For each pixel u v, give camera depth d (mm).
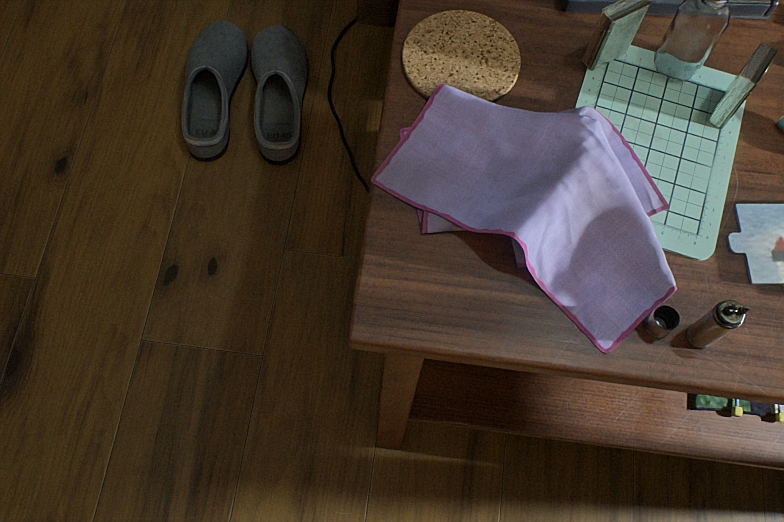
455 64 664
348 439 1156
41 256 1257
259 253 1269
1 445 1140
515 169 615
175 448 1145
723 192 626
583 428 995
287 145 1287
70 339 1205
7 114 1359
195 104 1359
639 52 678
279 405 1173
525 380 1018
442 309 584
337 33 1445
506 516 1119
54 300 1229
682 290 595
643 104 657
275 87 1381
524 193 597
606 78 666
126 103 1374
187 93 1315
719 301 592
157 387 1179
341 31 1440
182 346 1205
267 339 1213
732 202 626
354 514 1115
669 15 698
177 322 1220
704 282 598
